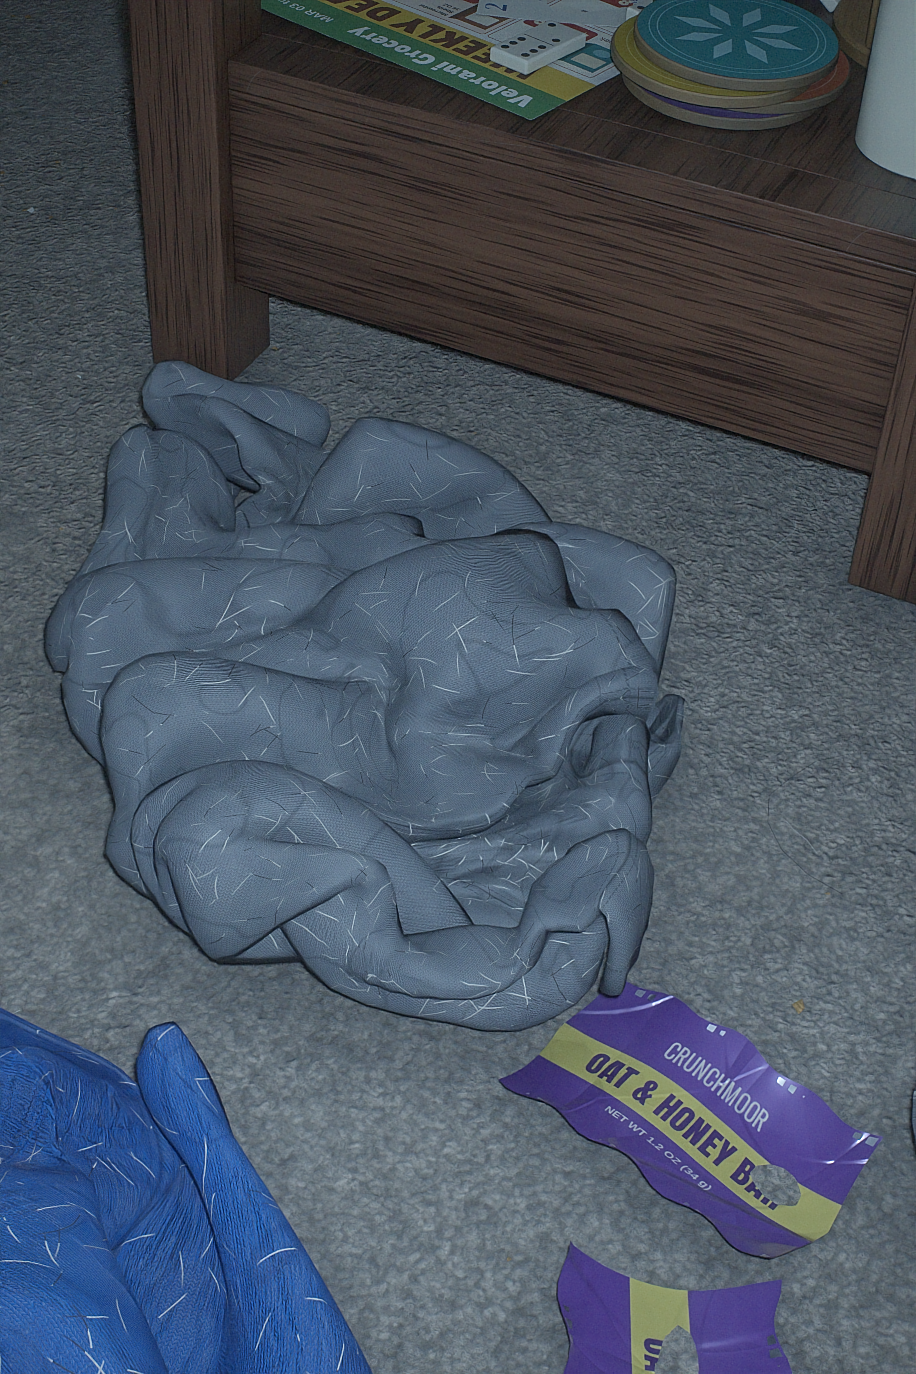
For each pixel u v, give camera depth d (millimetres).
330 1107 735
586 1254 693
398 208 968
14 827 833
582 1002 777
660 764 841
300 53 968
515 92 942
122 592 830
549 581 849
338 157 965
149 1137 695
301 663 820
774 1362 656
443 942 731
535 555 854
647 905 737
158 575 838
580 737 840
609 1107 729
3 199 1230
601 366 971
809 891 826
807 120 938
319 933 728
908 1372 665
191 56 952
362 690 818
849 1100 747
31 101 1331
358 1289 679
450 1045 758
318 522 932
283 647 820
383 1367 658
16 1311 564
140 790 758
